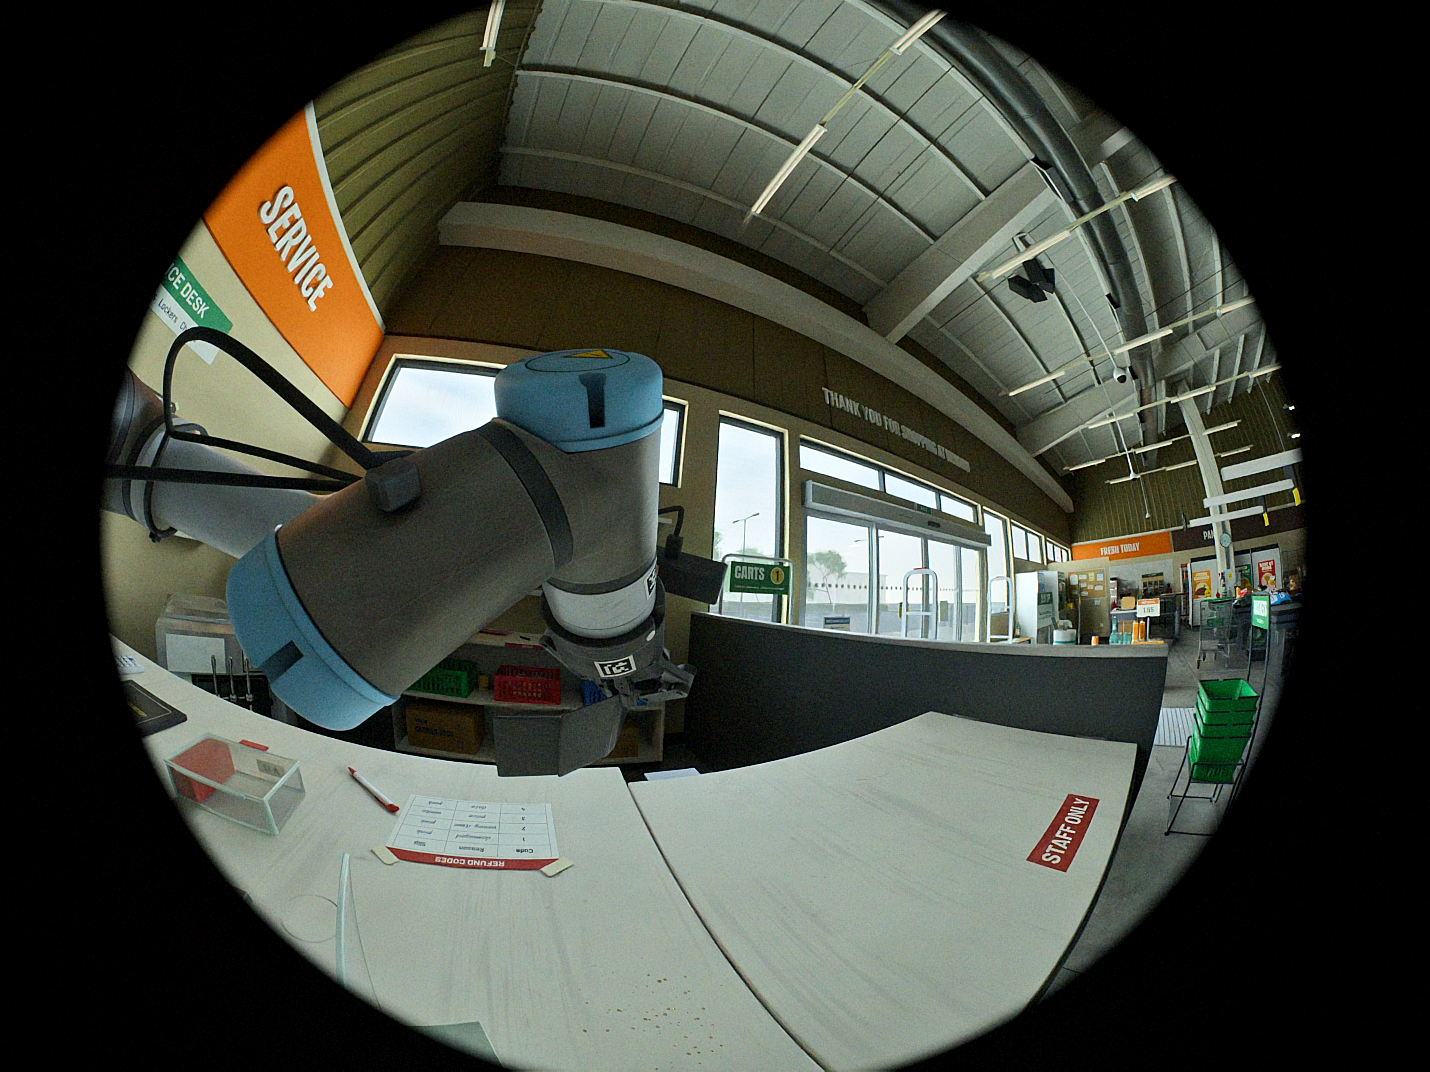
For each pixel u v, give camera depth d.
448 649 0.080
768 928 0.180
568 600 0.154
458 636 0.081
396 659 0.063
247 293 0.459
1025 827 0.234
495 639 1.719
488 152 1.753
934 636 2.636
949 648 0.821
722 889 0.243
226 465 0.067
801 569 3.153
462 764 0.422
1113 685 0.384
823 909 0.199
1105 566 5.134
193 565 0.506
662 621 0.203
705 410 2.980
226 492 0.065
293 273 0.677
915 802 0.382
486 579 0.082
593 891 0.221
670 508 0.253
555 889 0.212
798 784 0.493
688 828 0.365
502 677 1.714
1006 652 0.660
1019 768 0.391
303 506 0.101
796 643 1.470
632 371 0.101
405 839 0.204
